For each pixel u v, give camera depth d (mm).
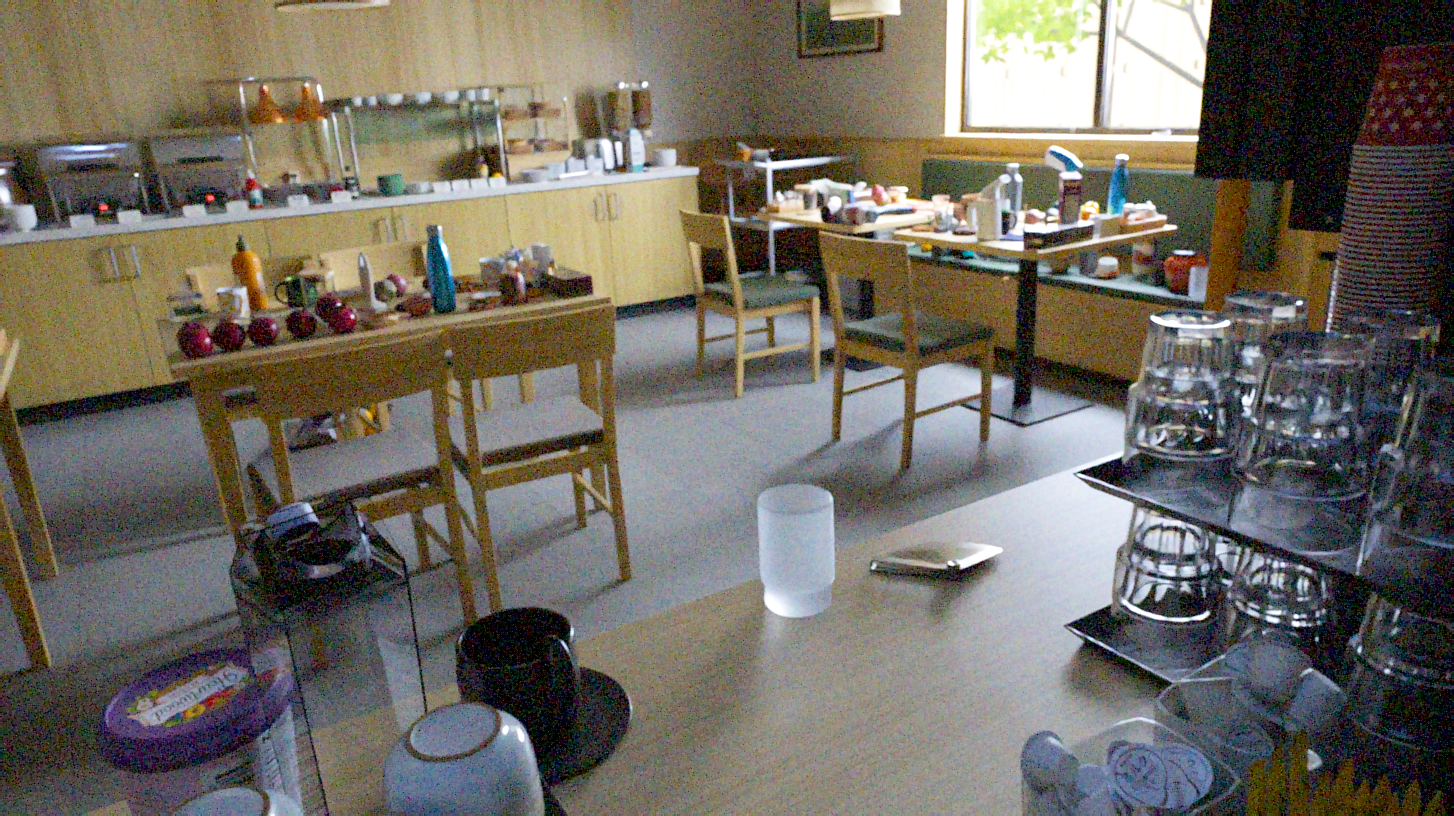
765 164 5510
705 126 6595
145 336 4554
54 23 4662
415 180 5669
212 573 2943
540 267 3241
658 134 6428
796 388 4414
